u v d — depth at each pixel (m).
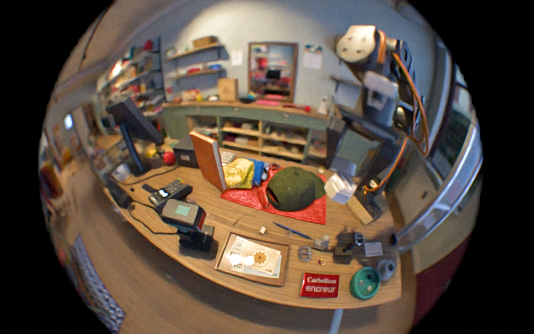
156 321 0.459
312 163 1.950
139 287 0.672
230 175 0.552
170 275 0.883
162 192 0.452
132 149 0.529
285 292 0.278
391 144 0.136
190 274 0.937
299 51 1.263
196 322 0.584
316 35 1.064
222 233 0.417
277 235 0.419
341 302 0.229
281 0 0.842
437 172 0.835
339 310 0.655
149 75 1.940
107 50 1.146
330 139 0.204
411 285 0.530
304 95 1.596
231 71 1.648
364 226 0.419
